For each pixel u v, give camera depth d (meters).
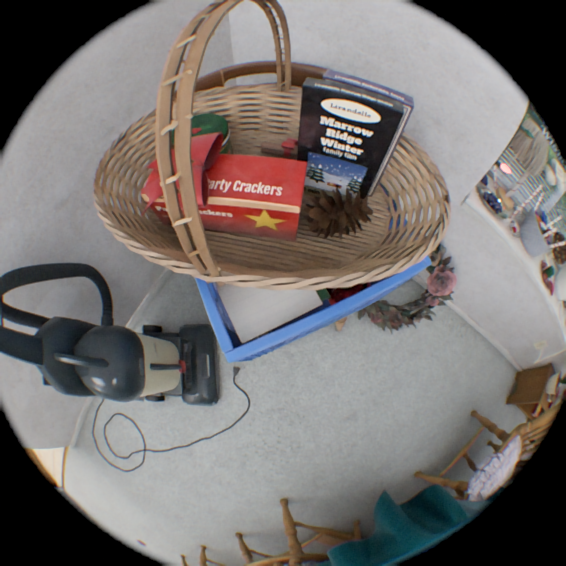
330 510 0.775
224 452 0.884
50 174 0.337
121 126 0.460
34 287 0.429
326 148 0.272
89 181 0.478
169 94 0.100
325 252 0.347
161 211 0.315
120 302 0.882
